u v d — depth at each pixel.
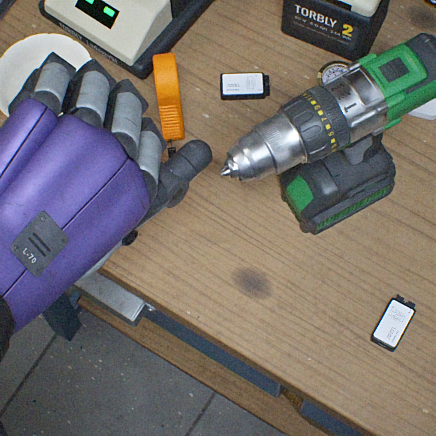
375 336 1.004
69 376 1.873
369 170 1.003
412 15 1.146
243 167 0.857
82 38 1.123
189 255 1.052
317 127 0.855
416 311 1.024
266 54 1.132
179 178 0.895
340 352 1.012
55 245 0.784
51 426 1.841
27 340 1.899
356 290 1.034
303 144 0.857
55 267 0.789
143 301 1.113
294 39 1.138
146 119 0.910
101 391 1.862
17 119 0.778
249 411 1.726
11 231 0.765
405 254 1.046
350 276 1.039
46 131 0.785
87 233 0.801
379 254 1.047
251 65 1.127
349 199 1.026
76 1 1.102
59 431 1.837
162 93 0.996
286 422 1.714
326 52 1.131
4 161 0.769
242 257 1.049
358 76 0.864
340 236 1.055
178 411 1.846
